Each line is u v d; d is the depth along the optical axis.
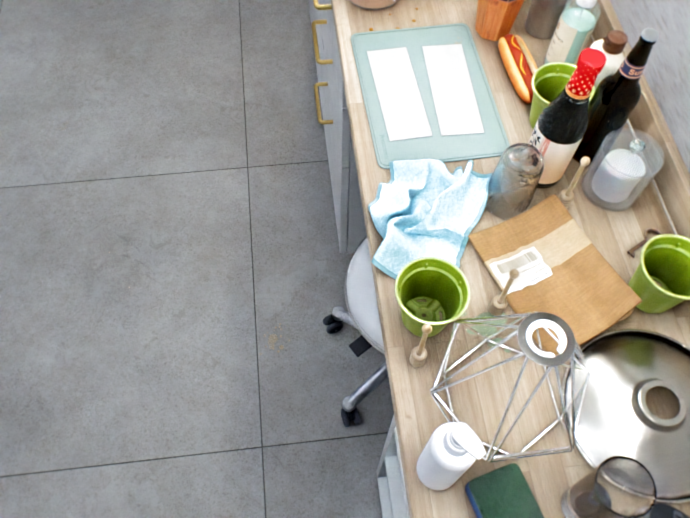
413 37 1.123
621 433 0.773
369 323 1.282
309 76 2.268
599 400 0.796
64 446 1.635
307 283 1.871
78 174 2.048
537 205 0.933
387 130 1.019
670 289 0.888
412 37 1.123
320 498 1.583
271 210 1.992
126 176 2.046
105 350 1.762
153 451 1.633
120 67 2.275
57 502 1.570
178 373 1.733
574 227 0.905
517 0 1.043
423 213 0.931
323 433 1.661
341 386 1.722
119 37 2.348
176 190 2.023
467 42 1.119
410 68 1.085
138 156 2.086
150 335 1.785
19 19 2.386
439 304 0.873
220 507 1.570
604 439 0.777
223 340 1.781
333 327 1.755
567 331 0.642
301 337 1.789
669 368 0.813
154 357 1.754
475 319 0.758
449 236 0.917
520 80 1.041
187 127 2.147
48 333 1.784
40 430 1.654
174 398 1.700
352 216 1.637
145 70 2.270
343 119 1.308
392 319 0.865
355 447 1.645
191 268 1.889
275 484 1.598
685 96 0.916
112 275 1.874
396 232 0.890
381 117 1.033
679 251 0.848
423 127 1.023
